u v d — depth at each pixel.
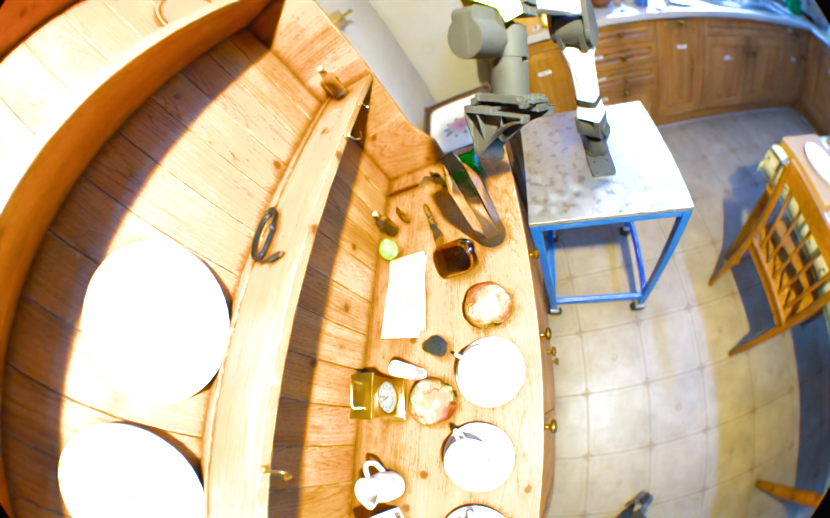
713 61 0.706
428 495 0.427
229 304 0.404
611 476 0.745
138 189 0.284
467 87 1.887
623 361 0.978
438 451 0.471
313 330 0.555
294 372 0.485
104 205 0.232
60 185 0.141
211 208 0.402
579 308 1.215
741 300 0.693
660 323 0.944
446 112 1.352
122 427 0.177
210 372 0.318
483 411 0.473
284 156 0.574
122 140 0.254
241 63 0.474
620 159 0.598
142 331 0.258
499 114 0.331
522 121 0.312
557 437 0.977
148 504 0.157
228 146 0.444
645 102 1.161
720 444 0.488
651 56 0.898
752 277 0.678
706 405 0.631
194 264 0.340
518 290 0.558
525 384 0.459
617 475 0.731
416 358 0.605
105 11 0.149
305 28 0.516
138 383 0.224
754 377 0.503
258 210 0.493
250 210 0.476
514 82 0.316
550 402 0.756
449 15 1.399
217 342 0.344
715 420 0.566
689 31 0.650
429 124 1.380
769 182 0.384
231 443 0.252
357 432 0.580
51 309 0.141
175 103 0.338
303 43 0.552
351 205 0.764
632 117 0.624
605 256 1.249
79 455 0.104
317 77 0.645
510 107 0.355
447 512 0.390
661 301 0.981
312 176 0.456
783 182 0.267
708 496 0.385
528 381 0.459
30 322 0.105
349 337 0.646
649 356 0.913
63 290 0.163
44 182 0.102
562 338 1.196
